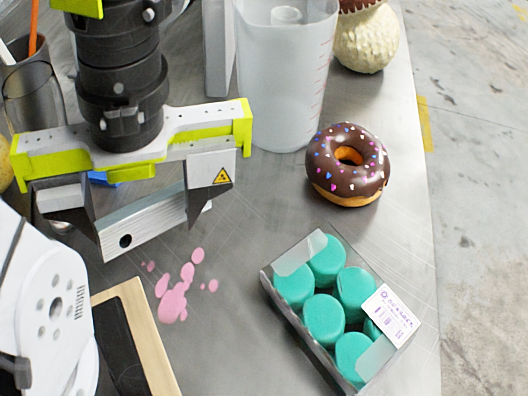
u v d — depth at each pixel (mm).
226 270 410
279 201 466
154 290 393
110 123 249
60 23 697
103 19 213
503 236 1649
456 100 2246
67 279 211
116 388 301
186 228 439
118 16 215
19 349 182
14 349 183
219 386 339
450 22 2896
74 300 220
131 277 400
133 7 217
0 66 429
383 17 582
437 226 1674
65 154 287
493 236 1648
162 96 272
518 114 2220
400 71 642
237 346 362
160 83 266
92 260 409
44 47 454
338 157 490
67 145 283
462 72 2447
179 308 382
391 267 416
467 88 2336
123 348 322
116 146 275
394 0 818
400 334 340
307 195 472
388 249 430
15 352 184
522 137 2085
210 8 499
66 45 673
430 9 3005
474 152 1975
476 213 1725
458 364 1304
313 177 457
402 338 337
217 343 363
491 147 2009
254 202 464
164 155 289
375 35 578
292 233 440
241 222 446
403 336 338
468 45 2691
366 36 580
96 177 470
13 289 176
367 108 576
